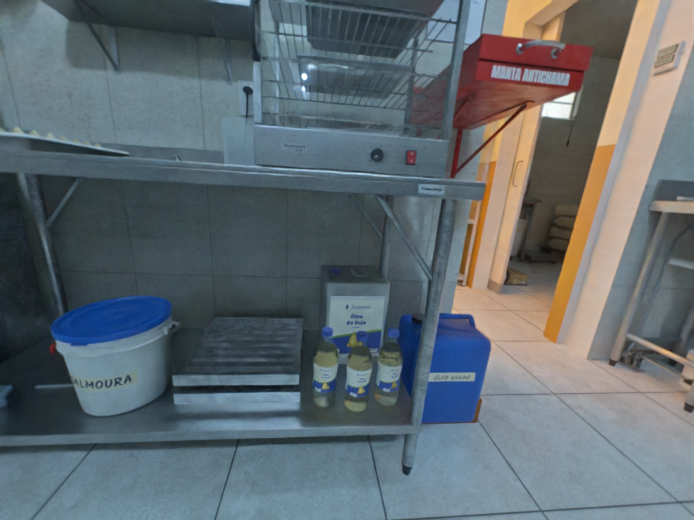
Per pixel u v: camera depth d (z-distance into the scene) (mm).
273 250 1234
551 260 3843
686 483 885
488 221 2445
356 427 779
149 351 778
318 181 560
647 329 1544
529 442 999
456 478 856
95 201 1115
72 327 724
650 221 1365
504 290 2631
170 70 1019
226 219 1180
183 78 1030
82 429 719
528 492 828
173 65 1016
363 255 1278
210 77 1036
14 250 1052
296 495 781
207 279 1243
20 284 1078
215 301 1274
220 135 1092
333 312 979
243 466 852
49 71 988
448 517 751
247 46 1021
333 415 813
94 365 705
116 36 978
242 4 809
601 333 1523
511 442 994
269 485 803
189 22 916
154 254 1192
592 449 986
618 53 3665
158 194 1129
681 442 1039
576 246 1588
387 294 991
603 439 1031
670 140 1263
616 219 1429
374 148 704
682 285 1485
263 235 1212
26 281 1100
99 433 711
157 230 1167
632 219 1357
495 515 763
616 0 2719
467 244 2703
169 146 1086
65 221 1125
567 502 807
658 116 1268
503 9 1063
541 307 2269
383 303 998
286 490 792
